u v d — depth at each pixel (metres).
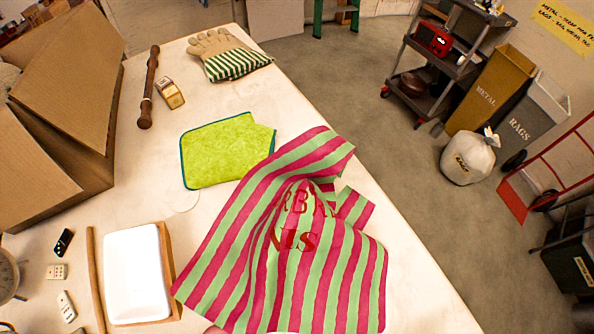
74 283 0.183
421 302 0.221
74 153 0.196
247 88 0.420
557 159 0.930
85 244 0.219
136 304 0.176
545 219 1.026
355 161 0.340
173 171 0.305
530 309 0.685
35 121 0.133
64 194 0.185
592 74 0.565
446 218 1.041
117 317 0.147
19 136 0.118
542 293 0.725
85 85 0.225
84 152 0.219
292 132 0.363
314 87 1.554
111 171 0.282
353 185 0.316
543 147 1.018
